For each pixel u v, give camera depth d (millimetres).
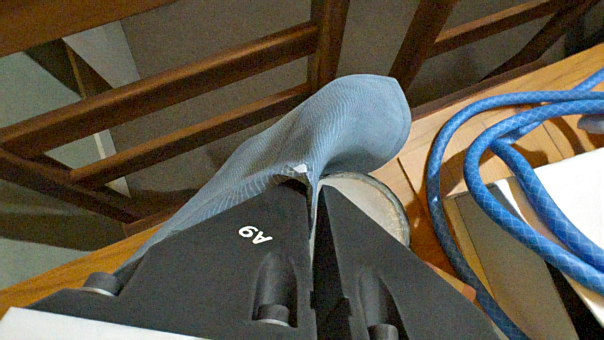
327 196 103
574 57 408
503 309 318
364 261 76
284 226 81
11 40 245
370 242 85
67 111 336
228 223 76
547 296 258
